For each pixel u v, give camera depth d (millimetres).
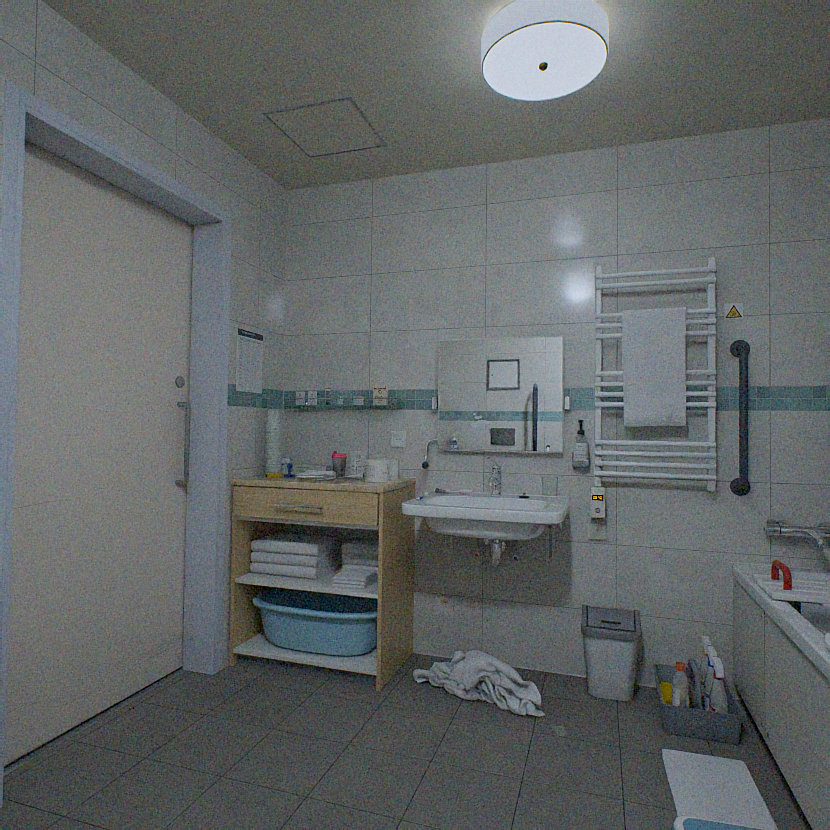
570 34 1699
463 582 2728
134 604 2305
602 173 2586
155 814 1605
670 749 1970
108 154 1964
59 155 1955
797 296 2331
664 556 2457
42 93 1738
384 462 2565
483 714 2195
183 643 2562
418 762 1873
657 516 2470
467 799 1689
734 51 1923
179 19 1808
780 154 2366
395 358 2872
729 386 2399
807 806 1513
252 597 2753
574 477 2584
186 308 2587
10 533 1643
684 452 2364
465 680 2300
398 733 2049
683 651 2422
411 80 2108
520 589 2643
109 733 2023
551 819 1607
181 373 2558
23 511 1859
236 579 2616
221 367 2556
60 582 1988
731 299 2406
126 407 2261
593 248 2588
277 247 3007
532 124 2399
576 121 2371
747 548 2360
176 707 2216
